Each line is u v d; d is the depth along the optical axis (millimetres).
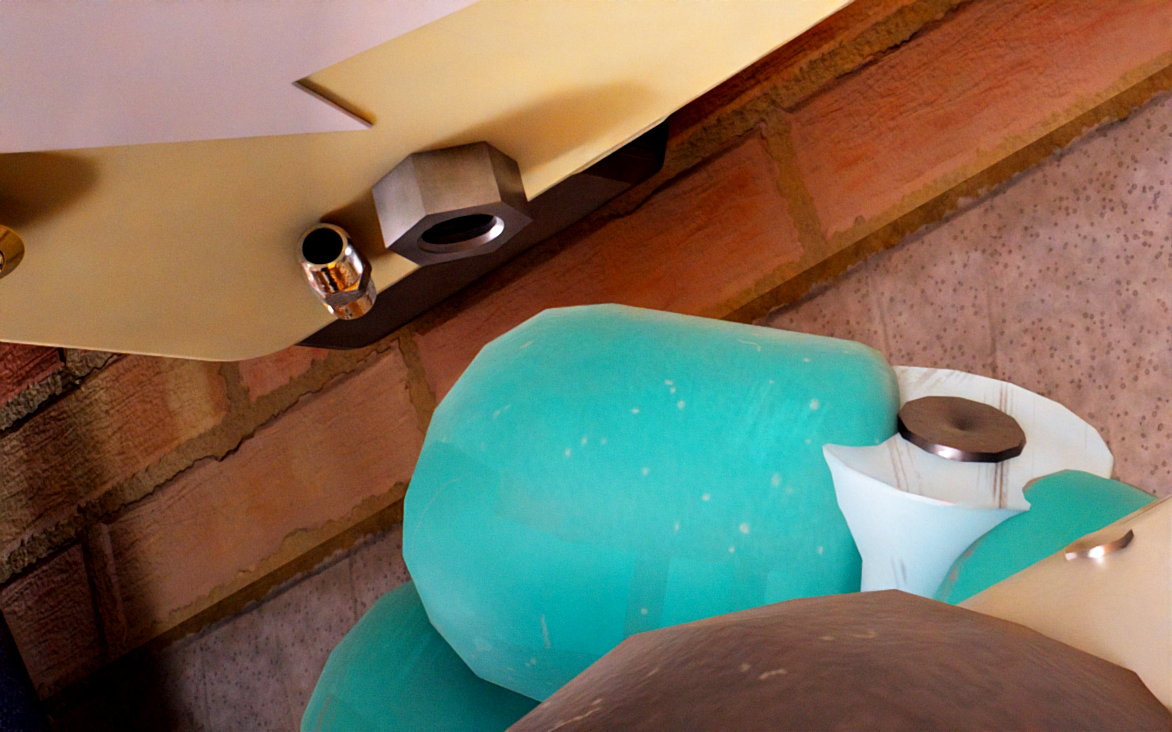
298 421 1108
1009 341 925
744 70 1010
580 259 1038
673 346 122
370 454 1082
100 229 527
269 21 469
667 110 572
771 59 1003
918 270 951
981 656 56
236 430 1127
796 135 991
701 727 53
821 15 553
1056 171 926
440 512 117
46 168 494
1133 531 70
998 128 942
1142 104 912
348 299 574
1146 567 66
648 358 121
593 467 116
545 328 122
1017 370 921
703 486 117
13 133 474
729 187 1004
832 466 119
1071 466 123
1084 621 63
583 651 118
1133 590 64
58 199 508
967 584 116
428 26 494
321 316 614
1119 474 892
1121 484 122
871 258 963
